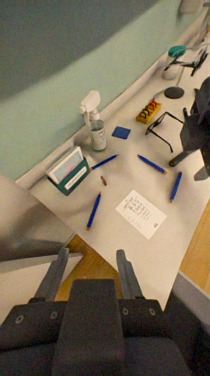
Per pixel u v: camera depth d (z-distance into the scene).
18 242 0.614
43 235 0.760
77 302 0.076
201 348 0.677
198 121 0.150
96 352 0.060
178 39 0.864
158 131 0.577
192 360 0.679
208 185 0.439
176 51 0.648
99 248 0.366
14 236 0.571
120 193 0.444
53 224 0.785
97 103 0.396
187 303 0.763
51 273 0.134
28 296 0.578
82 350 0.060
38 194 0.460
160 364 0.074
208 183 0.443
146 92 0.724
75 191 0.457
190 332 0.718
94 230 0.390
